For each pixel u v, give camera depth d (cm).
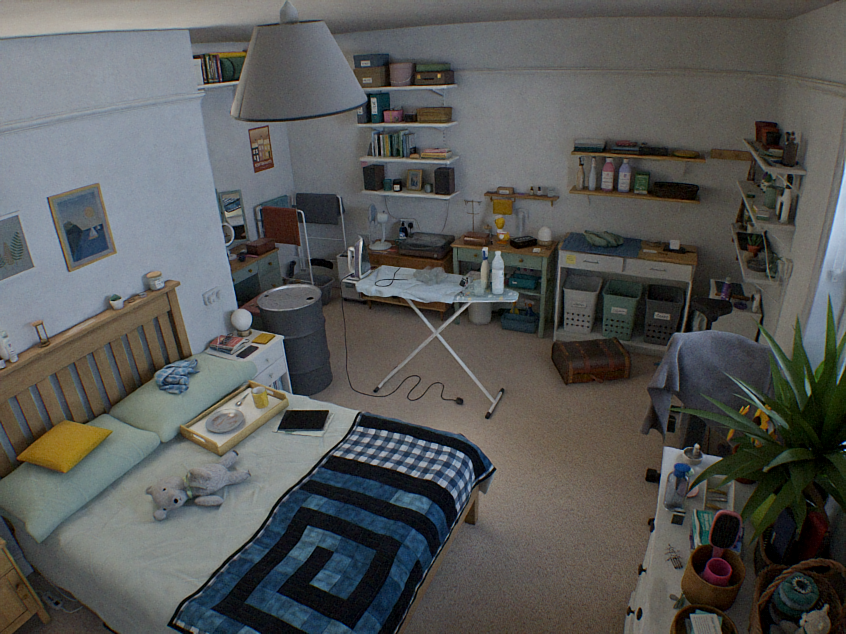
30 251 237.4
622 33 376.4
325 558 198.1
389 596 184.1
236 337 358.0
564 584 243.5
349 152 518.4
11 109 218.3
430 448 254.7
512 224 477.7
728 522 128.2
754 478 143.5
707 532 143.2
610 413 363.2
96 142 262.2
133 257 295.3
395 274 379.0
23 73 219.8
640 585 196.3
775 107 351.5
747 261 307.4
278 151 532.7
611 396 381.3
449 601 239.2
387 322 507.6
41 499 210.2
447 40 434.0
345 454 253.4
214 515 220.0
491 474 255.4
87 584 199.3
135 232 294.0
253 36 103.2
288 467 247.8
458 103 453.0
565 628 222.2
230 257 461.6
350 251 378.6
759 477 143.9
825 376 127.2
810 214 242.1
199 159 328.5
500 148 453.8
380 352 456.5
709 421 248.1
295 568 193.7
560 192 447.3
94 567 194.4
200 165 330.1
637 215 427.3
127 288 294.5
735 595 125.3
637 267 401.1
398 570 192.9
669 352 239.6
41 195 239.7
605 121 408.4
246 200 502.5
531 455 329.6
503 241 459.6
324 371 405.1
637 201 422.8
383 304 545.1
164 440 259.7
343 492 230.4
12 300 233.8
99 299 278.6
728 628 121.8
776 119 349.8
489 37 418.9
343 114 504.1
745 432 139.7
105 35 254.1
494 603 236.8
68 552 202.1
